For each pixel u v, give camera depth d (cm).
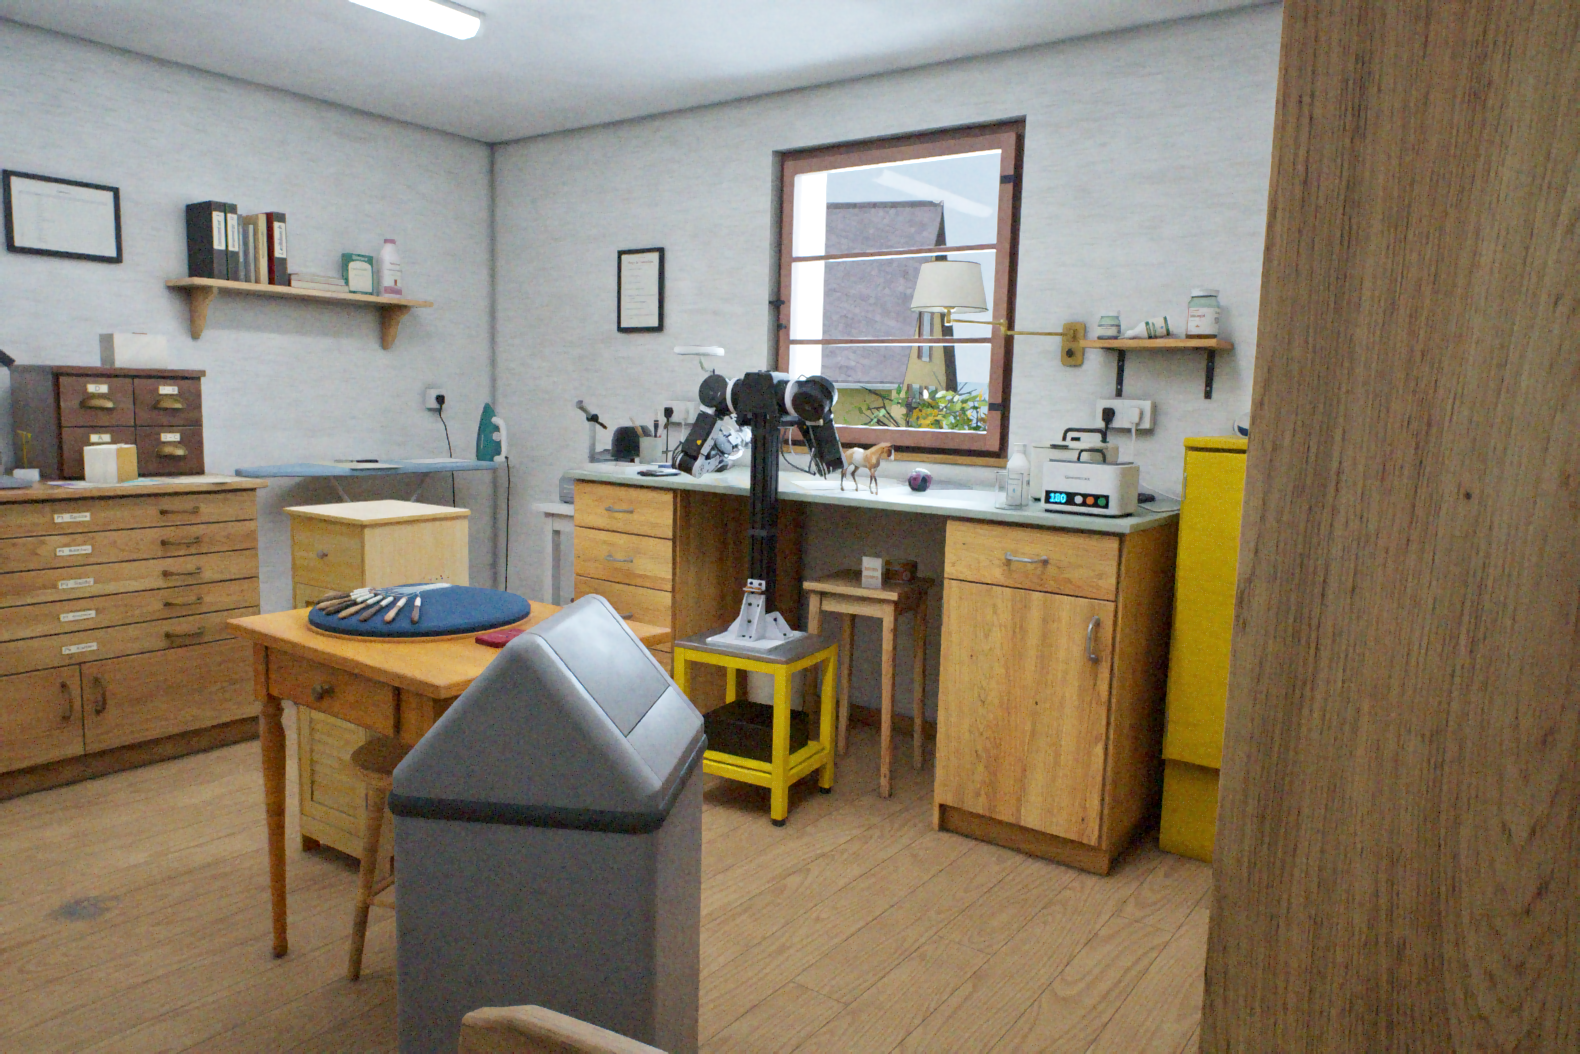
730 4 297.8
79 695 300.6
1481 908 79.8
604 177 437.9
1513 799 78.0
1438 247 77.9
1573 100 72.6
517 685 137.5
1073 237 323.0
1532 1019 78.5
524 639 138.3
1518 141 74.6
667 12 305.5
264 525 409.7
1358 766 84.0
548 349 466.9
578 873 139.8
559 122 434.8
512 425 485.5
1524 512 76.2
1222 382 301.0
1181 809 276.5
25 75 333.8
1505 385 76.2
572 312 455.9
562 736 137.7
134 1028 191.0
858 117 364.1
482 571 496.0
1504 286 75.8
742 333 401.9
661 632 210.3
